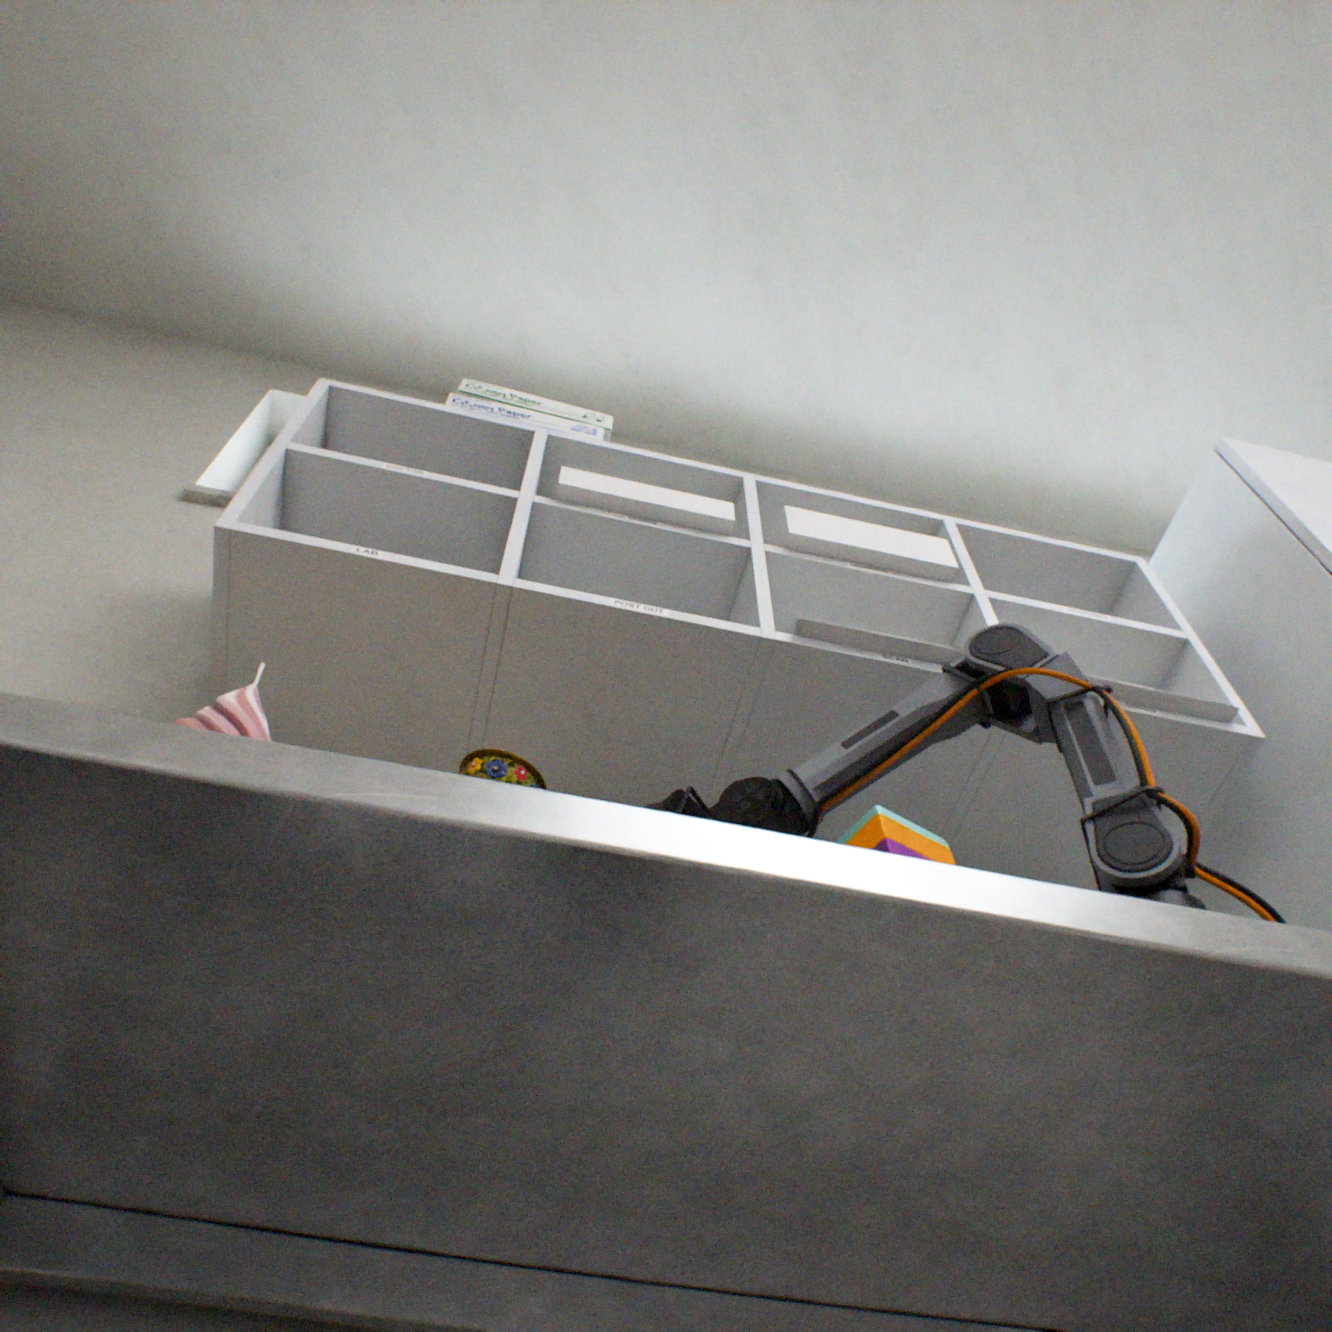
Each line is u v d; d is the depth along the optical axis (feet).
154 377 6.616
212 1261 2.615
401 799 1.998
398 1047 2.320
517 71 6.302
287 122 6.449
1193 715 4.117
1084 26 6.152
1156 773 4.197
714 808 3.431
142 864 2.044
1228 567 4.930
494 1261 2.770
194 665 4.621
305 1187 2.602
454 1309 2.656
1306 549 4.449
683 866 2.039
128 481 5.637
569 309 7.027
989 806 4.291
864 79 6.313
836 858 2.135
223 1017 2.274
